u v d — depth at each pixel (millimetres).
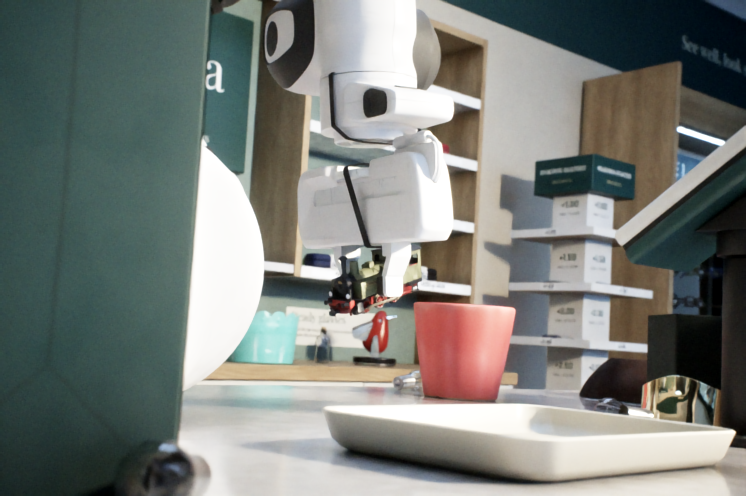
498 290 3465
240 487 344
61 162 303
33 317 297
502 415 591
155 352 316
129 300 312
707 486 435
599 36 3926
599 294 3142
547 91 3691
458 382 946
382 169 801
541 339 3099
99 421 306
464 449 408
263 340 2275
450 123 3132
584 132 3797
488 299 3426
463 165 2975
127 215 313
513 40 3562
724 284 696
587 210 3138
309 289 2856
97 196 309
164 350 318
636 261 721
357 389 1026
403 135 801
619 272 3604
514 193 3542
